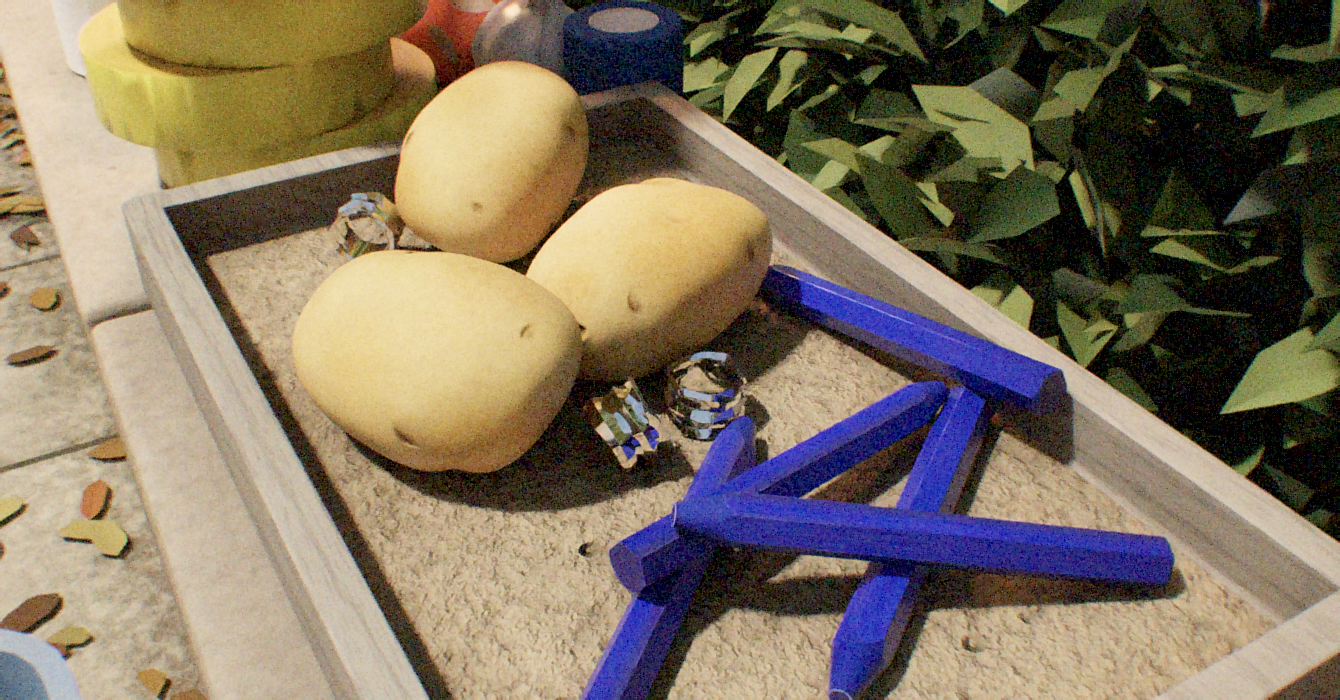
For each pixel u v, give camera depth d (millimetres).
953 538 294
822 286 397
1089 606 305
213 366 353
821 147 685
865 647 280
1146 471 326
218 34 452
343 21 463
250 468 317
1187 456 319
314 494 308
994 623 301
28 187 1711
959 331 362
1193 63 533
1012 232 591
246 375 349
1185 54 549
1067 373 349
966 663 291
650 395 376
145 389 405
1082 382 345
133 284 458
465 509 334
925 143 674
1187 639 296
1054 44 617
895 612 289
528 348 315
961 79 765
